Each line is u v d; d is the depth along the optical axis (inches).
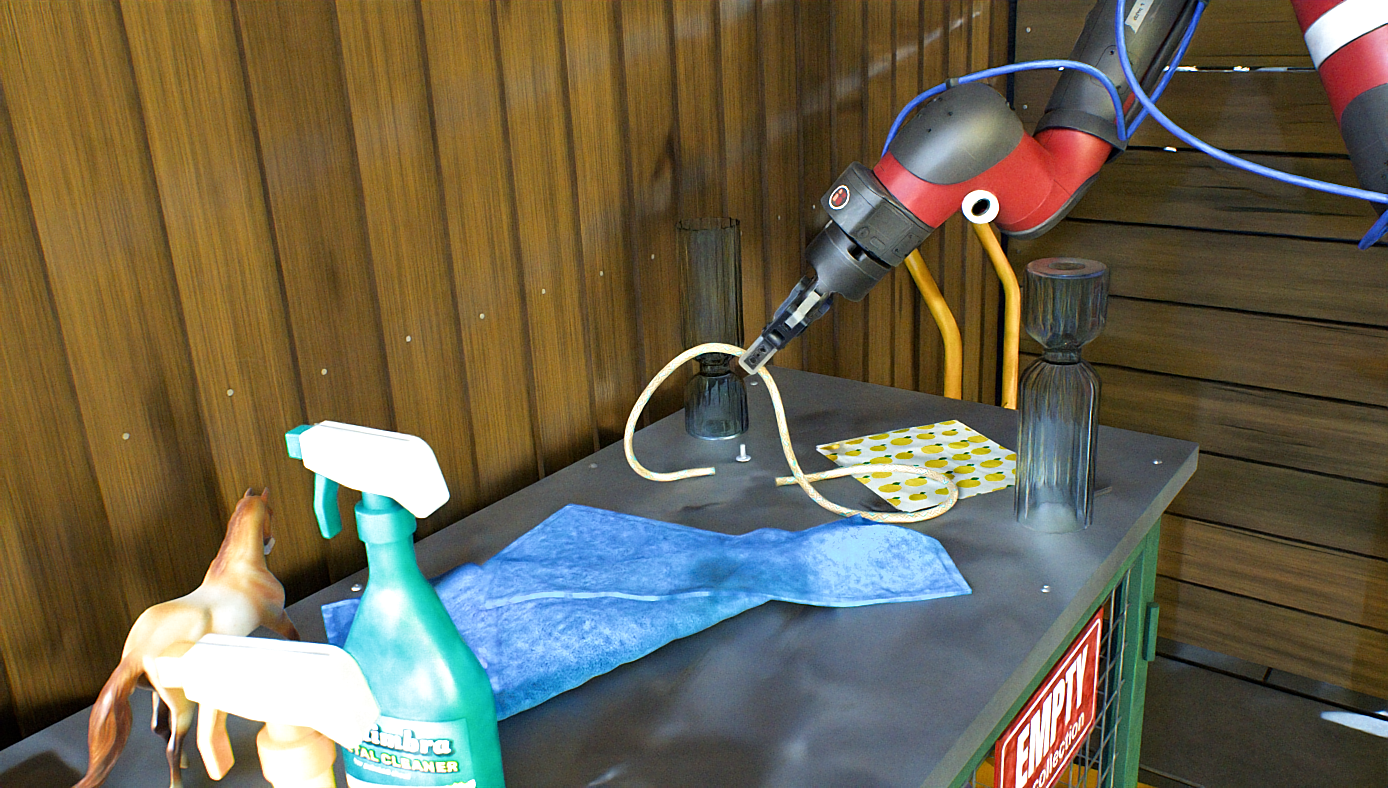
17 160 33.96
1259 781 82.67
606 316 56.46
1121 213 89.60
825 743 31.38
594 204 54.44
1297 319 84.34
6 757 32.43
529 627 35.81
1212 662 96.68
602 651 34.66
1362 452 84.20
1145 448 49.59
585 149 53.30
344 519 45.48
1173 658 100.51
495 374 51.05
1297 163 81.24
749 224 65.38
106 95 35.75
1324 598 88.89
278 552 43.36
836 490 46.92
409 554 26.42
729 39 60.89
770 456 50.61
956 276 89.60
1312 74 79.11
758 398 57.76
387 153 44.47
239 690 20.41
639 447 52.29
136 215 37.11
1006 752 38.61
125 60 36.13
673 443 52.56
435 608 26.83
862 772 30.17
